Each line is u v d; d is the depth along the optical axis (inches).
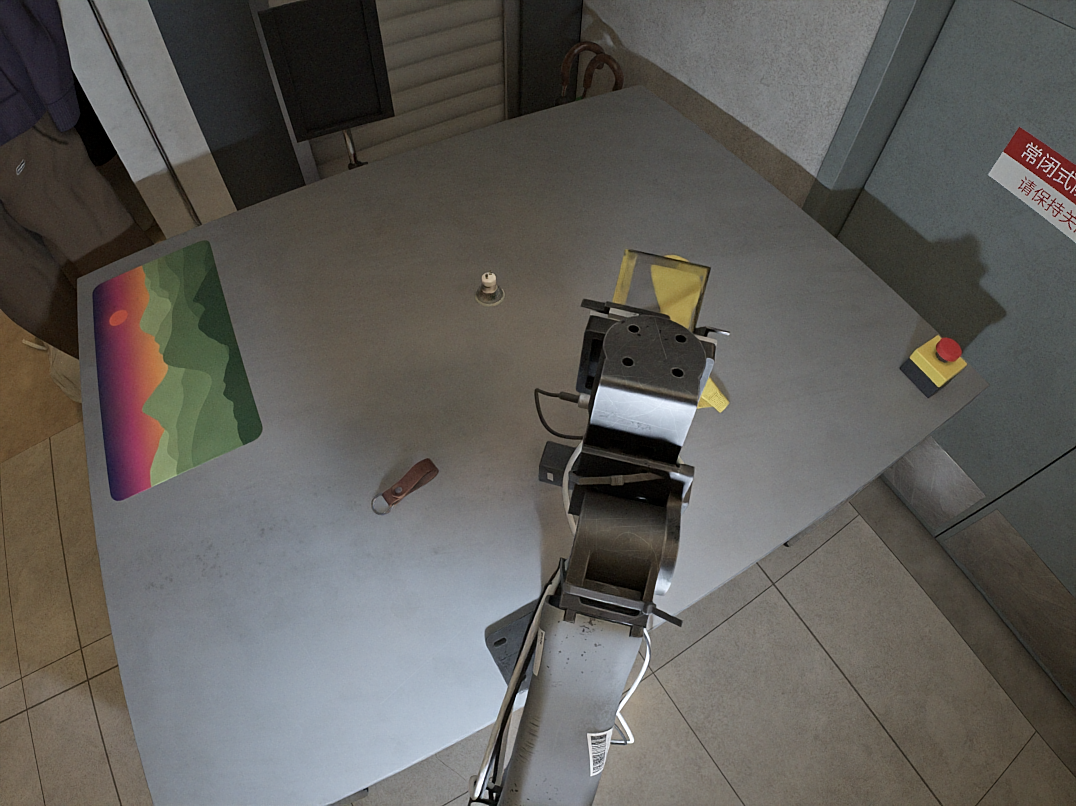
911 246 48.35
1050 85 31.60
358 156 67.43
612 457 12.86
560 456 18.24
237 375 33.96
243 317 36.62
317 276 38.55
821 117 44.82
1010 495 48.30
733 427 31.70
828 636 54.65
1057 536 44.64
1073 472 41.31
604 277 38.14
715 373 33.76
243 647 25.26
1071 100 30.87
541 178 44.21
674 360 12.45
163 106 48.81
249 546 28.06
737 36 48.07
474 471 30.40
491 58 66.35
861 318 36.18
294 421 32.17
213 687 24.16
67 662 52.68
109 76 43.84
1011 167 36.79
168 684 24.11
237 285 38.27
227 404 32.80
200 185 57.10
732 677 52.93
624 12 59.07
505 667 24.58
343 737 23.19
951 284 46.20
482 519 28.92
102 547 27.80
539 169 44.88
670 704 51.78
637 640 11.93
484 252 39.56
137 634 25.35
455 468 30.51
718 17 48.74
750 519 28.67
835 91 42.36
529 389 33.24
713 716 50.97
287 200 43.35
